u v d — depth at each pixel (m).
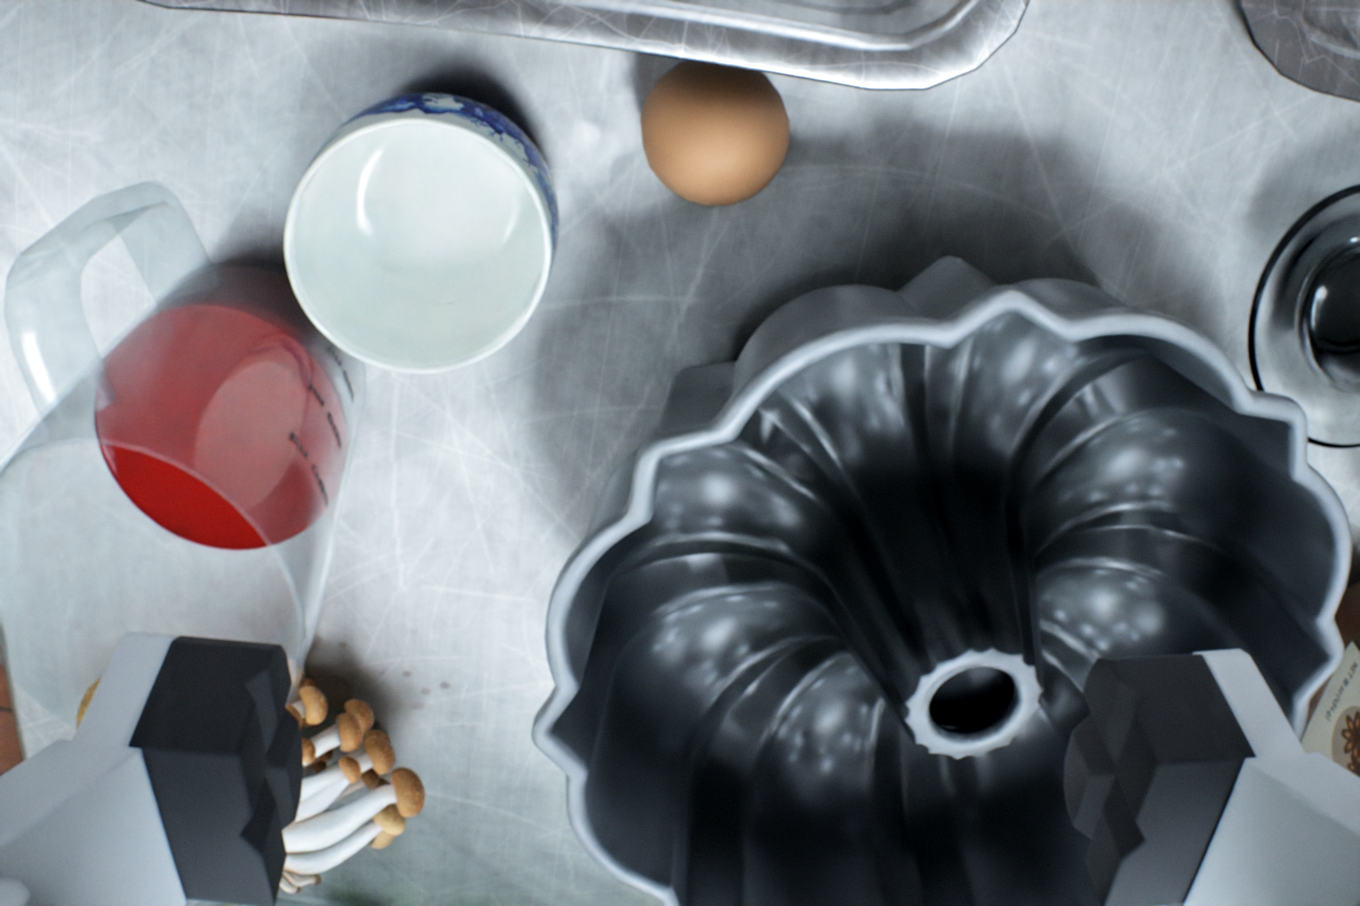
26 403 0.437
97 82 0.384
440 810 0.534
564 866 0.552
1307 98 0.403
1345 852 0.089
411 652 0.494
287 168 0.404
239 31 0.381
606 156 0.408
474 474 0.459
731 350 0.441
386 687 0.502
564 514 0.468
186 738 0.095
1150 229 0.425
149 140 0.395
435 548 0.472
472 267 0.415
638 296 0.430
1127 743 0.105
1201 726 0.102
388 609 0.484
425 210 0.406
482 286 0.415
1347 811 0.091
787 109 0.403
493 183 0.403
